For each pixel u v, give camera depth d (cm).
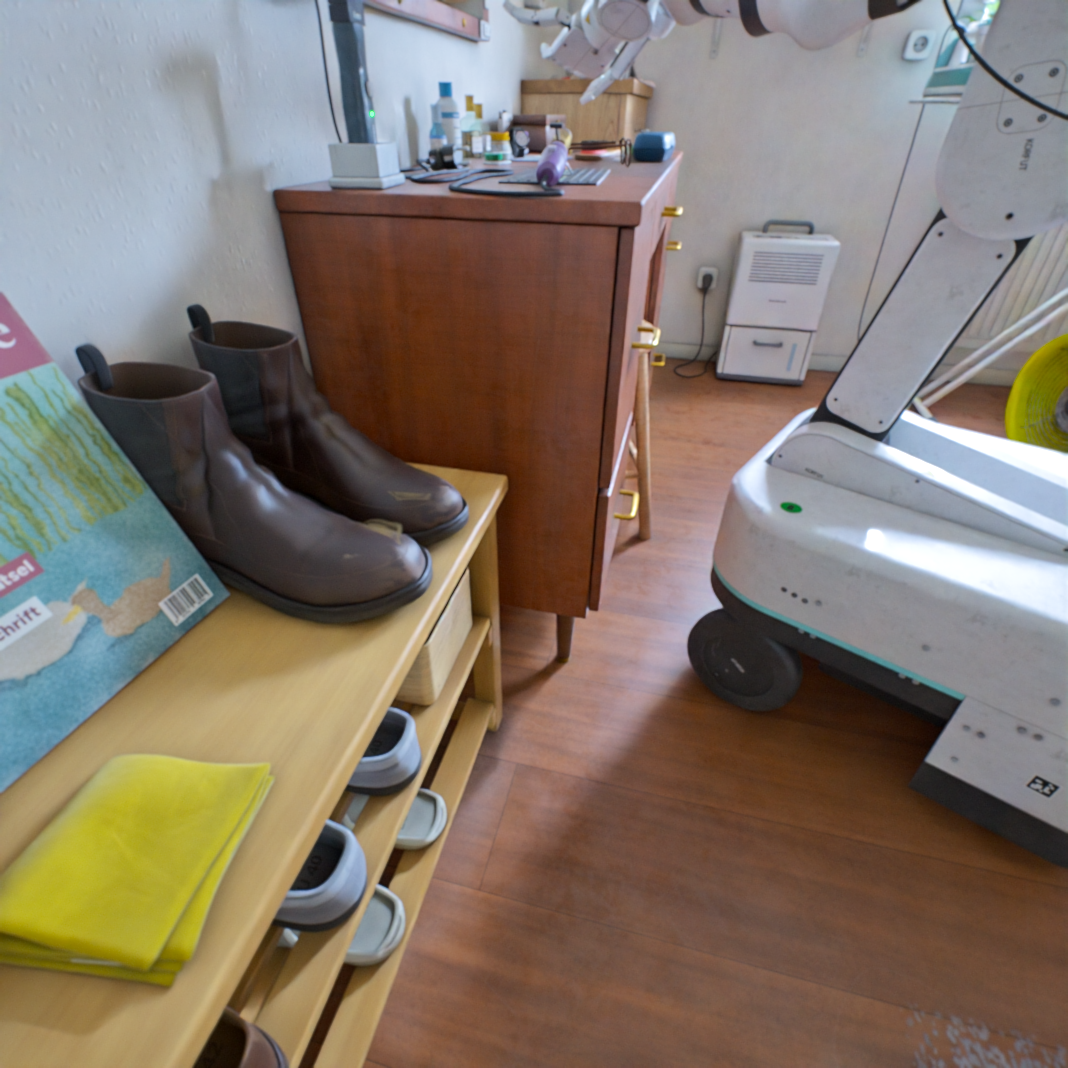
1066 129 57.4
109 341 54.1
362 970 63.5
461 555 60.1
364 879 51.9
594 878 78.4
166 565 50.0
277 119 70.9
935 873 79.1
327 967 48.4
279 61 69.8
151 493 49.8
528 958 70.9
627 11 77.5
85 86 48.8
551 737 96.1
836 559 76.1
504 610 120.6
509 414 80.7
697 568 132.1
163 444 48.0
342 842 54.1
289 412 59.6
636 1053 63.8
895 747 94.9
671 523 146.7
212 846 34.9
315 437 60.0
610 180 82.3
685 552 137.0
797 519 80.3
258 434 61.4
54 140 47.0
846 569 75.8
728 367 222.2
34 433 43.3
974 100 60.4
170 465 48.8
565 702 101.8
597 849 81.5
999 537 77.1
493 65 136.3
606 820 84.8
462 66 119.9
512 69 149.2
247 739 42.2
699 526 145.7
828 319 225.8
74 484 45.0
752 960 70.8
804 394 215.2
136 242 55.3
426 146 109.6
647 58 195.9
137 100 53.3
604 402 77.4
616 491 97.3
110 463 47.4
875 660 78.7
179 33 56.5
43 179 46.7
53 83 46.4
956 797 80.3
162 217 57.6
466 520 62.0
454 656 74.3
